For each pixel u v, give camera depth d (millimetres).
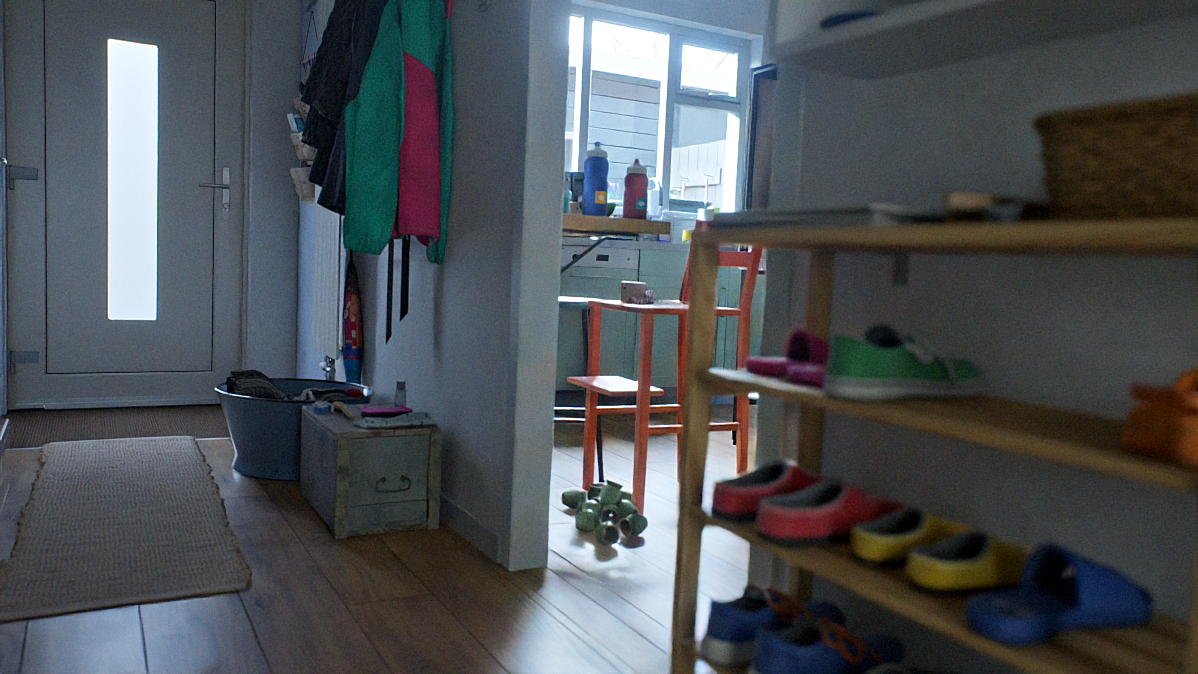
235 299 4510
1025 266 1031
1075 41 982
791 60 1139
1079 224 714
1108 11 884
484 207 2449
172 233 4367
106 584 2066
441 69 2695
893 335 984
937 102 1139
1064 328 990
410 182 2631
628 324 4846
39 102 4049
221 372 4510
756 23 5782
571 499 2868
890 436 1203
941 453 1132
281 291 4527
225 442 3644
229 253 4478
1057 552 861
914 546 986
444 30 2692
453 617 1984
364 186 2689
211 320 4485
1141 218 737
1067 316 988
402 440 2556
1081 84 975
